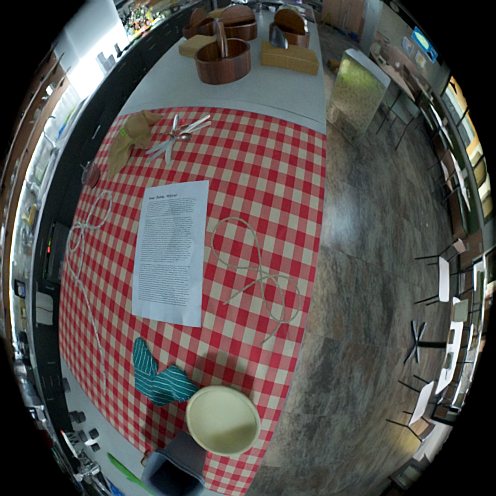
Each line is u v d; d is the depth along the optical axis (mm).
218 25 362
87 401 333
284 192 428
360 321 1254
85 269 430
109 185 483
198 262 409
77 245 447
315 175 433
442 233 1282
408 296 1227
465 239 862
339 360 1210
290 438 1097
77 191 1039
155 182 461
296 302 379
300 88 509
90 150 1065
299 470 985
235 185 440
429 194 1417
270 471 1015
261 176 440
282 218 416
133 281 410
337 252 1383
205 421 311
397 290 1259
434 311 1113
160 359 370
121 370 364
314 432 1086
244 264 402
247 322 378
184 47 564
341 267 1357
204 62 449
